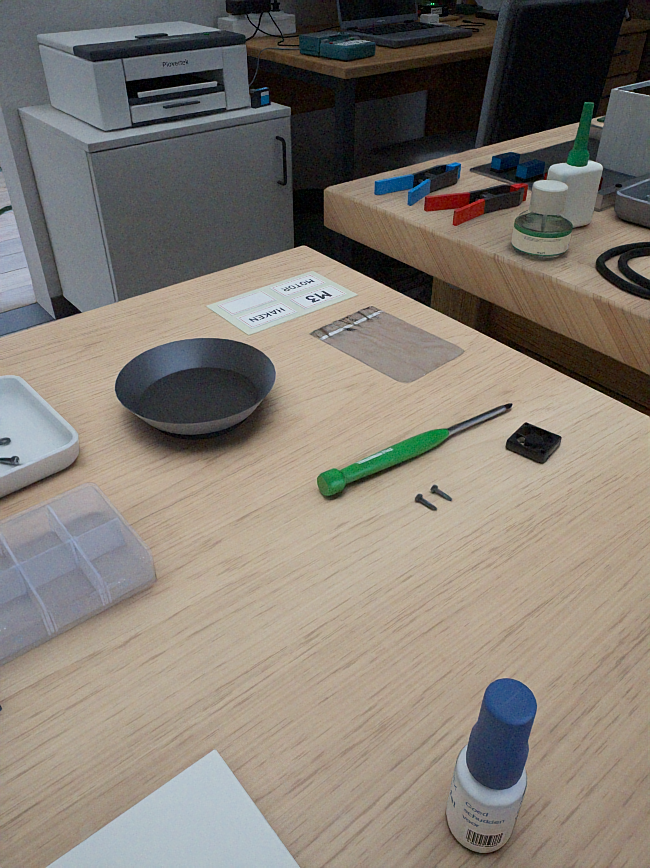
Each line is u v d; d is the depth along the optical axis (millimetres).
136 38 1748
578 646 315
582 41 1788
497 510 385
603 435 440
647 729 283
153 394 458
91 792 263
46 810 258
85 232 1855
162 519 379
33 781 266
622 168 686
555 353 677
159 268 1894
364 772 269
